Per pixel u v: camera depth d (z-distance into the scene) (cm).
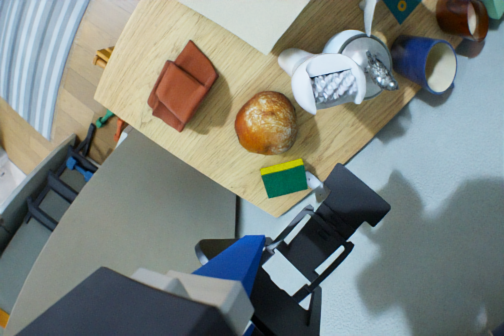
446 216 19.4
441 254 17.5
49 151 138.6
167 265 38.4
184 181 59.4
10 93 102.4
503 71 15.6
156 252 38.8
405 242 22.9
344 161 39.6
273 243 15.8
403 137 32.0
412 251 21.3
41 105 114.0
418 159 27.4
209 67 29.4
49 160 102.0
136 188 45.8
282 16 19.0
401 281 20.2
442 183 22.0
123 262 32.1
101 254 29.9
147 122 34.5
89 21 88.6
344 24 25.9
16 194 71.2
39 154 139.9
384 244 25.6
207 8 18.4
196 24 26.2
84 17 86.4
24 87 102.8
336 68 14.5
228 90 32.0
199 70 29.0
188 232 48.3
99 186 38.4
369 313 20.9
